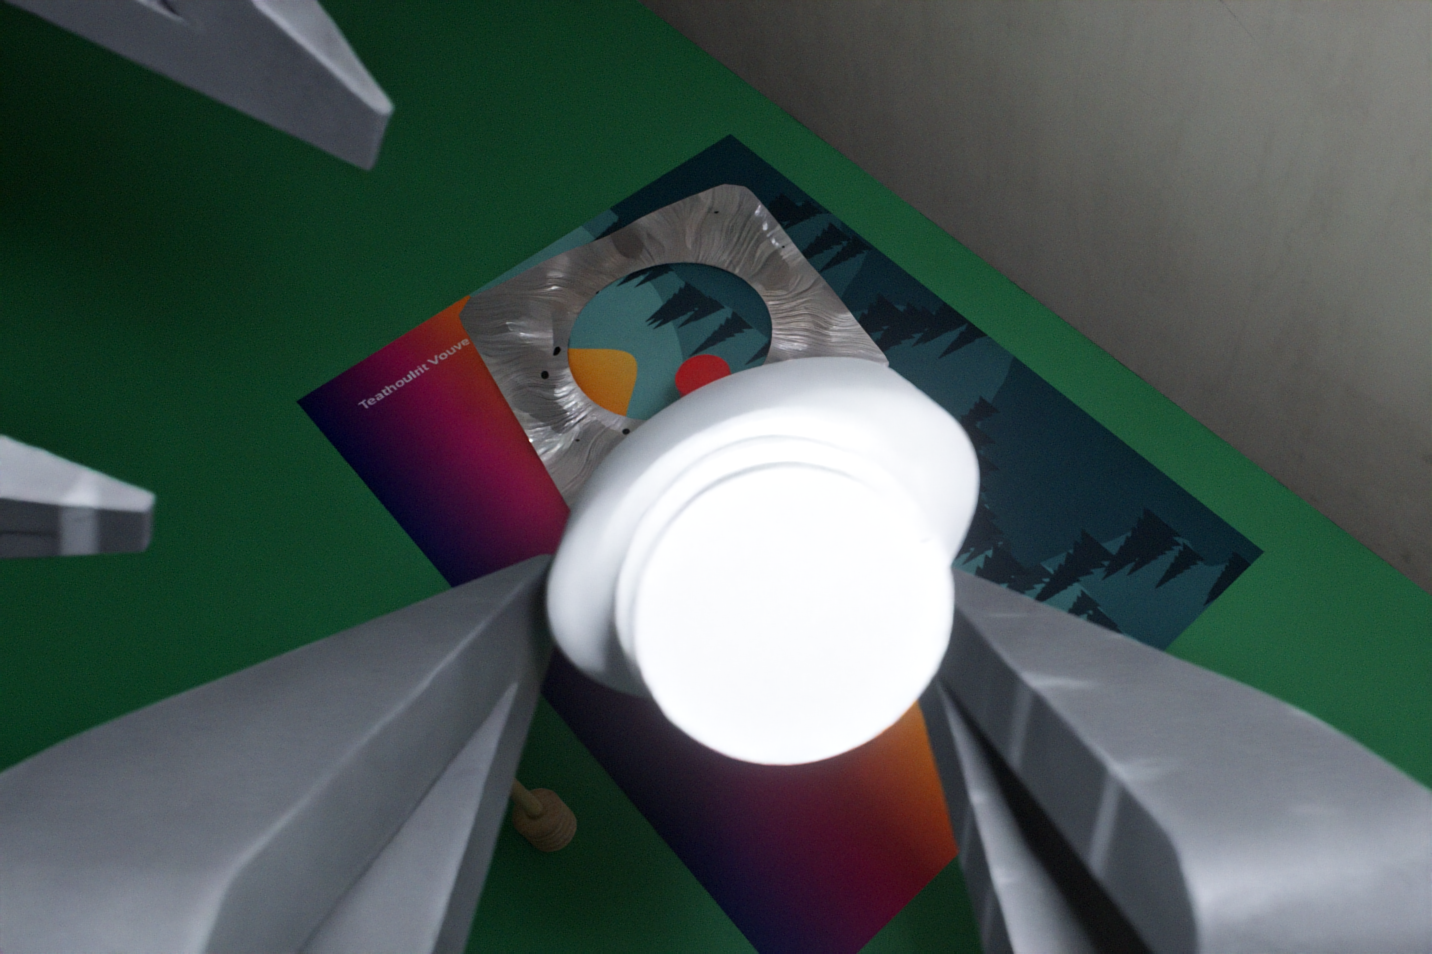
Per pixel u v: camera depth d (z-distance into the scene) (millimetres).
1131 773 83
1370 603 580
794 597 86
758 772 537
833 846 519
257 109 123
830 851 518
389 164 749
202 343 673
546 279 691
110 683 563
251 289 695
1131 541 599
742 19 924
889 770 537
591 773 538
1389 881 75
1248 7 555
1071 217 759
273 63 117
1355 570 590
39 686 563
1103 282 776
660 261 696
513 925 503
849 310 682
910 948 497
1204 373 754
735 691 86
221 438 638
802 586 86
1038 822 118
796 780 535
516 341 669
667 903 507
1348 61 532
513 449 632
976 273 697
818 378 132
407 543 603
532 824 500
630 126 766
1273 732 90
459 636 107
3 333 679
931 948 497
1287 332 672
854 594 87
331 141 124
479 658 110
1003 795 120
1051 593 584
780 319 672
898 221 719
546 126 767
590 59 802
